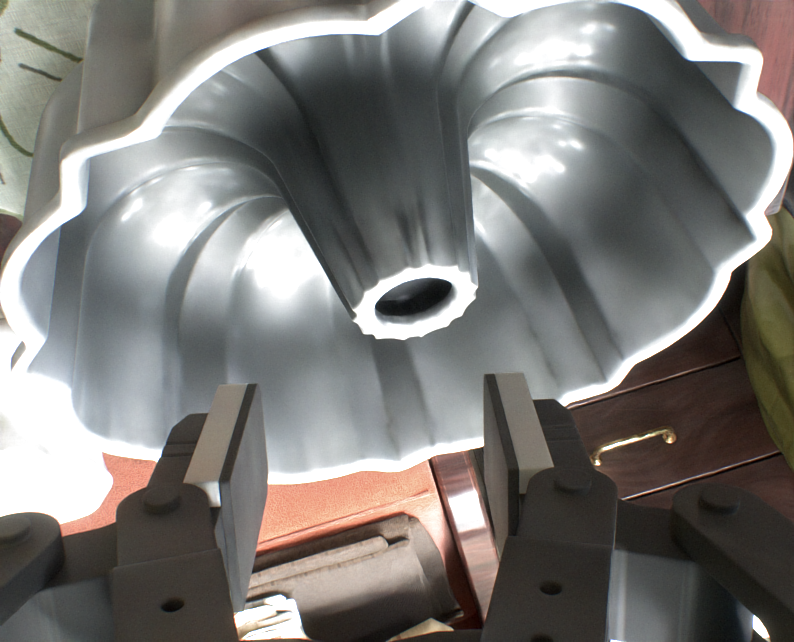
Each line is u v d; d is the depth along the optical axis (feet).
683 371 4.913
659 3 0.837
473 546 3.954
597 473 0.458
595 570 0.360
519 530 0.416
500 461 0.505
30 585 0.407
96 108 0.853
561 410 0.557
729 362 4.902
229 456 0.491
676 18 0.856
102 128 0.818
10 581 0.395
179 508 0.441
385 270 1.071
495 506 0.543
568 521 0.421
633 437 4.647
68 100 0.980
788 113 1.547
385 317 1.152
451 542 4.302
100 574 0.425
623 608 0.438
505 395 0.546
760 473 4.597
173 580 0.363
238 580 0.488
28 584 0.406
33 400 1.323
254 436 0.554
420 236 1.078
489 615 0.339
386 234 1.082
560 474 0.448
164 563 0.373
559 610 0.340
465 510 3.875
